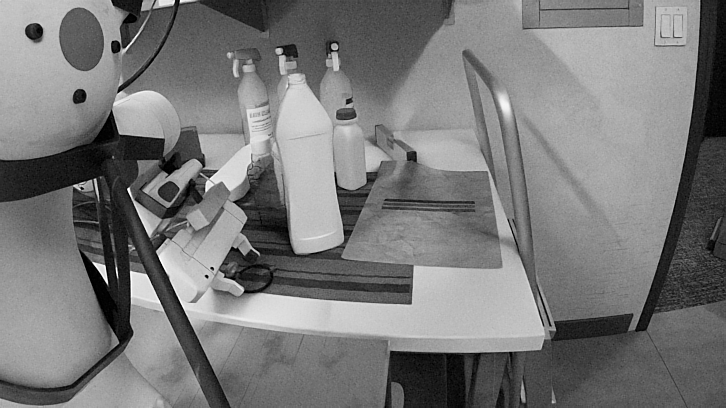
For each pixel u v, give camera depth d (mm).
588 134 1025
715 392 759
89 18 125
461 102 1088
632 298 1117
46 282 156
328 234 580
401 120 1140
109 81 142
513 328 385
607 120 1002
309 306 469
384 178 819
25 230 137
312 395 298
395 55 1096
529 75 1026
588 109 1008
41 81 107
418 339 400
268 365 335
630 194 1036
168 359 340
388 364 337
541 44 997
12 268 136
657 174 1000
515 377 550
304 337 371
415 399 906
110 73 142
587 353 1116
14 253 135
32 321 147
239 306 474
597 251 1106
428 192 741
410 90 1112
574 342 1183
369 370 322
